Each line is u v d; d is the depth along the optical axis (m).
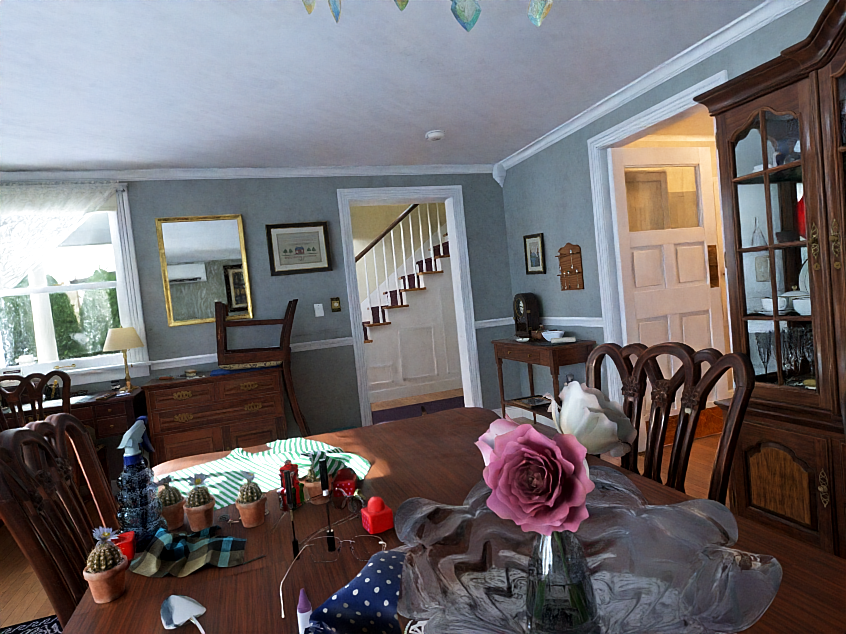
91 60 2.083
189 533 0.999
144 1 1.737
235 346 3.879
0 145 2.898
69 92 2.342
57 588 0.895
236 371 3.483
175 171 3.703
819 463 1.762
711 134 4.245
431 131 3.415
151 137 3.013
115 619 0.735
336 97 2.705
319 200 4.071
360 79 2.516
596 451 0.549
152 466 3.648
